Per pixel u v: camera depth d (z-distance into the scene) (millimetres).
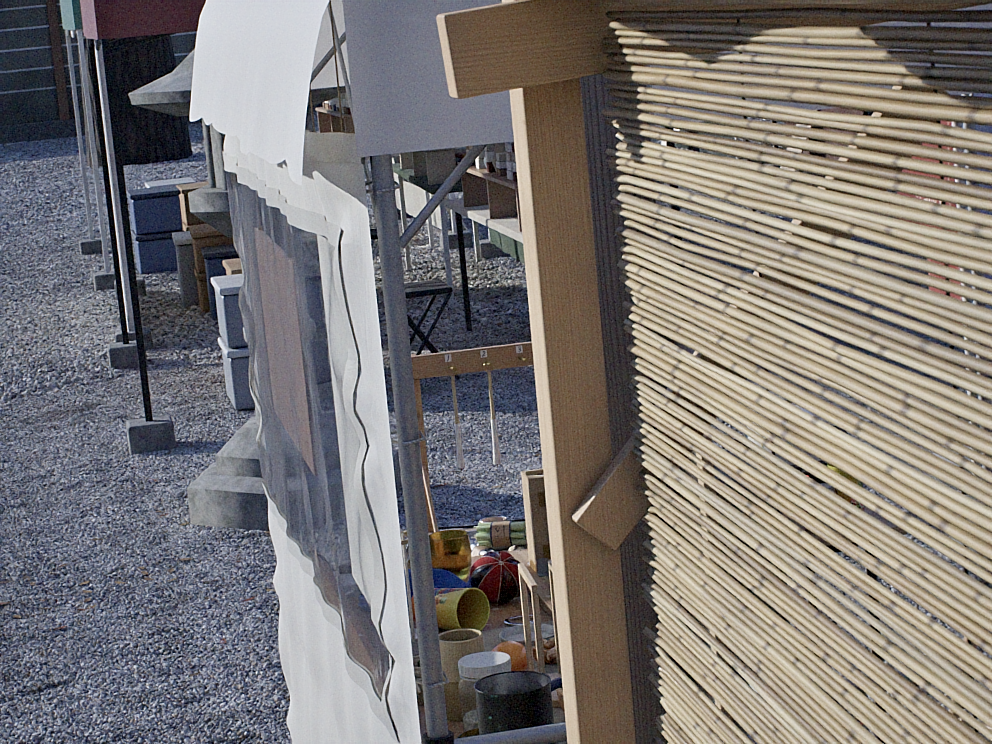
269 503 4157
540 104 1681
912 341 1121
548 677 3063
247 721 6244
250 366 4361
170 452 10059
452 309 13453
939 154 1056
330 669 3449
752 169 1343
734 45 1343
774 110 1285
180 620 7324
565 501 1730
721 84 1380
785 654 1398
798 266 1282
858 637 1260
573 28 1647
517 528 4795
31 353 13219
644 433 1678
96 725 6341
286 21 2922
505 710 3010
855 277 1193
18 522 8948
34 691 6720
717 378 1470
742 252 1384
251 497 8436
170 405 11221
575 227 1700
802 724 1378
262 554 8091
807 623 1350
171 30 9932
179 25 9936
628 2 1553
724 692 1551
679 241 1524
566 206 1696
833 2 1161
